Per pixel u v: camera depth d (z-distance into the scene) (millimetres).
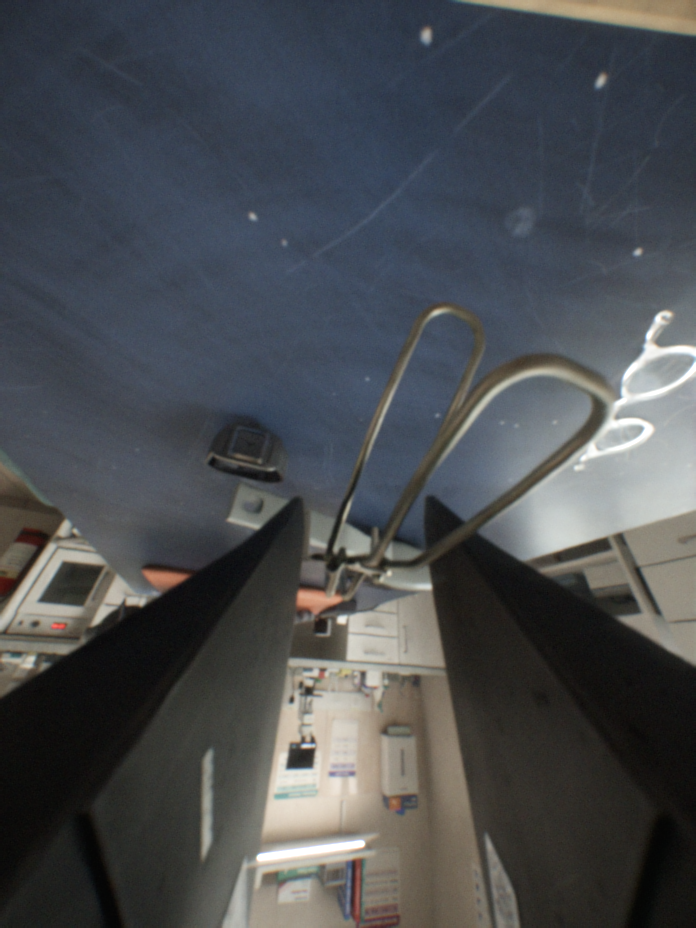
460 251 120
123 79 89
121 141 100
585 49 81
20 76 90
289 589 75
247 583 51
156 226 119
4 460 339
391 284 132
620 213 108
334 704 2266
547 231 114
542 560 1906
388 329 149
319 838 1894
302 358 166
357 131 95
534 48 81
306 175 104
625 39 80
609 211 108
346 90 88
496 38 80
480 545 61
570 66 83
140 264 130
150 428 223
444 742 2230
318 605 733
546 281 128
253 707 54
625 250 117
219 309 145
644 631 1033
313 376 175
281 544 69
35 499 2190
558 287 129
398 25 79
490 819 51
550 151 97
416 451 230
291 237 119
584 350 153
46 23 82
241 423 206
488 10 77
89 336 161
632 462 228
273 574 64
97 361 175
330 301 139
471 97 88
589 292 130
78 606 1634
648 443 209
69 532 1817
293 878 1667
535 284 129
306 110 92
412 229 115
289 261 126
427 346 156
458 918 1801
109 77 89
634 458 223
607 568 1241
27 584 1575
